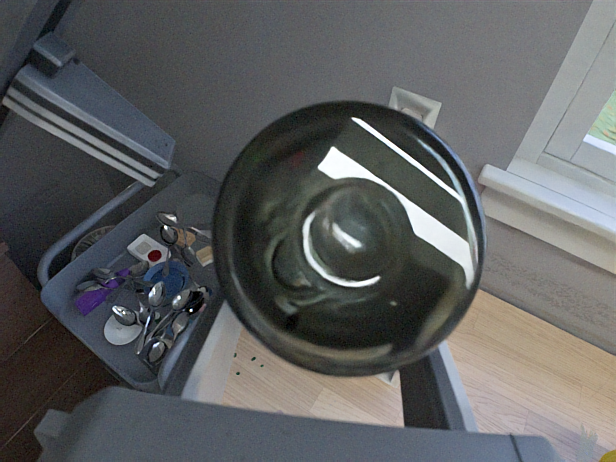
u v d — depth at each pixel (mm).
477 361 562
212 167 879
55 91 115
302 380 529
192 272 740
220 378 111
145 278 712
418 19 434
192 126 818
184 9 614
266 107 664
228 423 68
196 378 88
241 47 605
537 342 587
